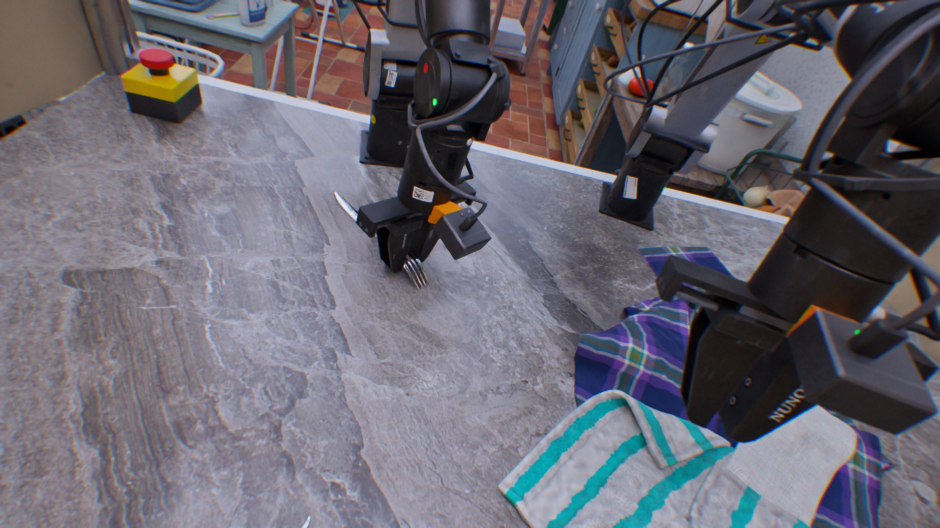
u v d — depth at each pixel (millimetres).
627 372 510
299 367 451
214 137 669
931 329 264
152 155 615
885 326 199
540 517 396
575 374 514
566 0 3930
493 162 785
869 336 203
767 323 272
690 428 479
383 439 420
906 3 244
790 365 279
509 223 679
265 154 668
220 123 696
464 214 480
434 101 400
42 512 332
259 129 706
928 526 480
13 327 418
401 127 672
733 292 269
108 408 389
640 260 685
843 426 512
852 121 237
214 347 446
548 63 3652
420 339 504
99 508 340
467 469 418
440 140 432
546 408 479
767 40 486
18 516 327
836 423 515
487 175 754
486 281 587
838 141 246
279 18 1652
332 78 2726
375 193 660
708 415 305
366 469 399
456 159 449
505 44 3254
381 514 378
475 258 612
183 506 352
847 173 234
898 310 735
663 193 842
